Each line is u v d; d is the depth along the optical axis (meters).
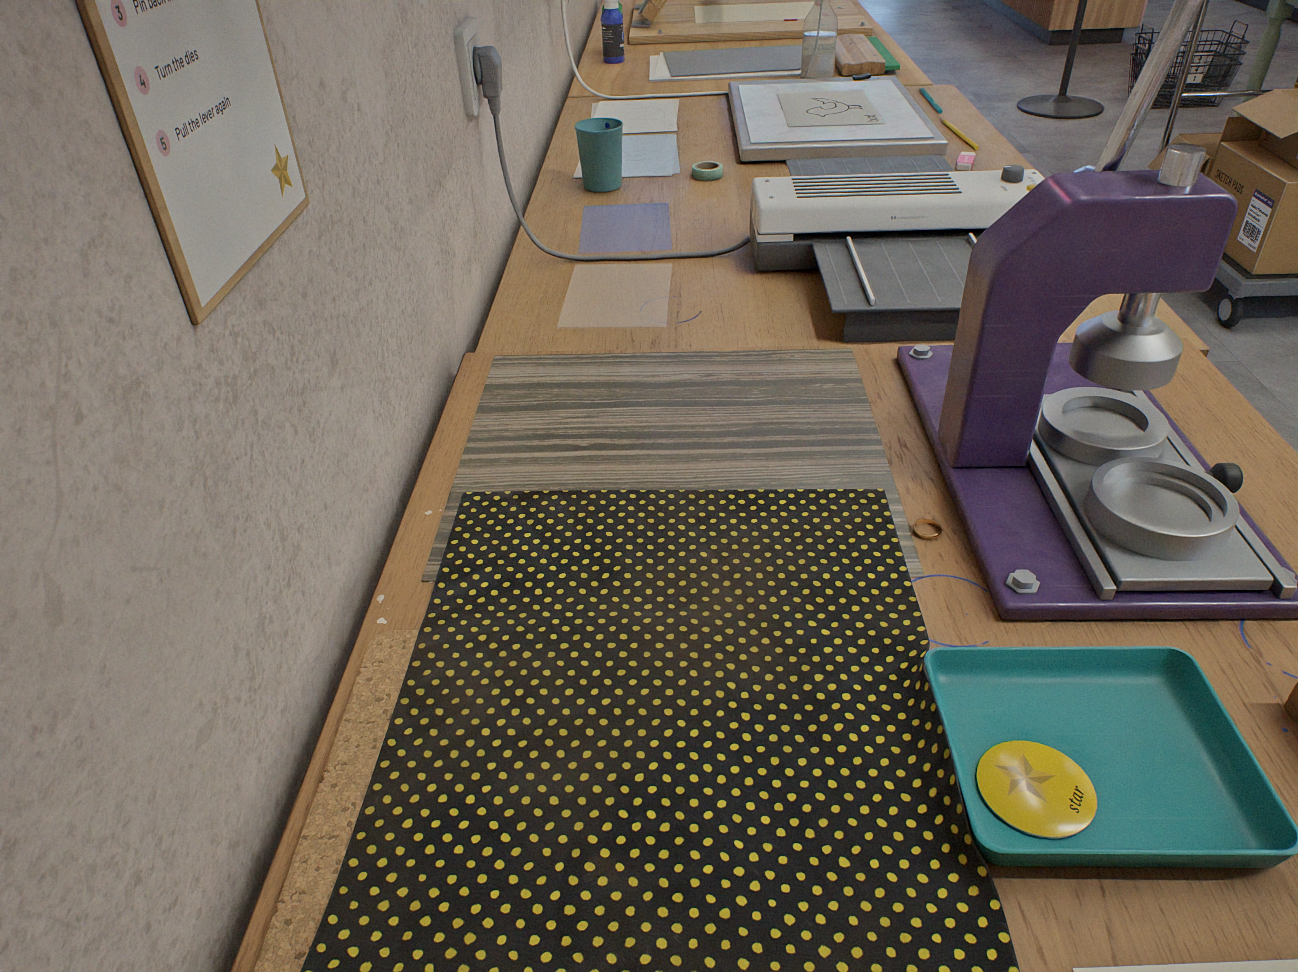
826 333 0.933
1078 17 4.310
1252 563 0.570
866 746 0.501
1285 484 0.674
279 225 0.508
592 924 0.426
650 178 1.337
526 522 0.670
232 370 0.461
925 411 0.748
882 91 1.562
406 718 0.527
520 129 1.307
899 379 0.815
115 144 0.368
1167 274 0.586
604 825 0.467
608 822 0.468
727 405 0.790
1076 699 0.519
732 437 0.750
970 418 0.654
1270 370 2.489
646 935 0.421
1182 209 0.561
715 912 0.428
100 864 0.353
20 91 0.315
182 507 0.414
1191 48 2.850
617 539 0.650
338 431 0.602
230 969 0.423
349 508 0.620
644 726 0.516
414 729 0.521
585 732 0.514
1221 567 0.568
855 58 1.781
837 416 0.769
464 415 0.797
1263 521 0.641
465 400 0.817
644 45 2.066
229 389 0.458
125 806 0.369
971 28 6.131
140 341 0.383
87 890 0.345
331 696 0.584
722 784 0.484
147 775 0.384
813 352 0.858
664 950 0.415
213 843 0.437
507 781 0.490
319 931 0.426
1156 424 0.668
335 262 0.601
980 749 0.495
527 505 0.686
